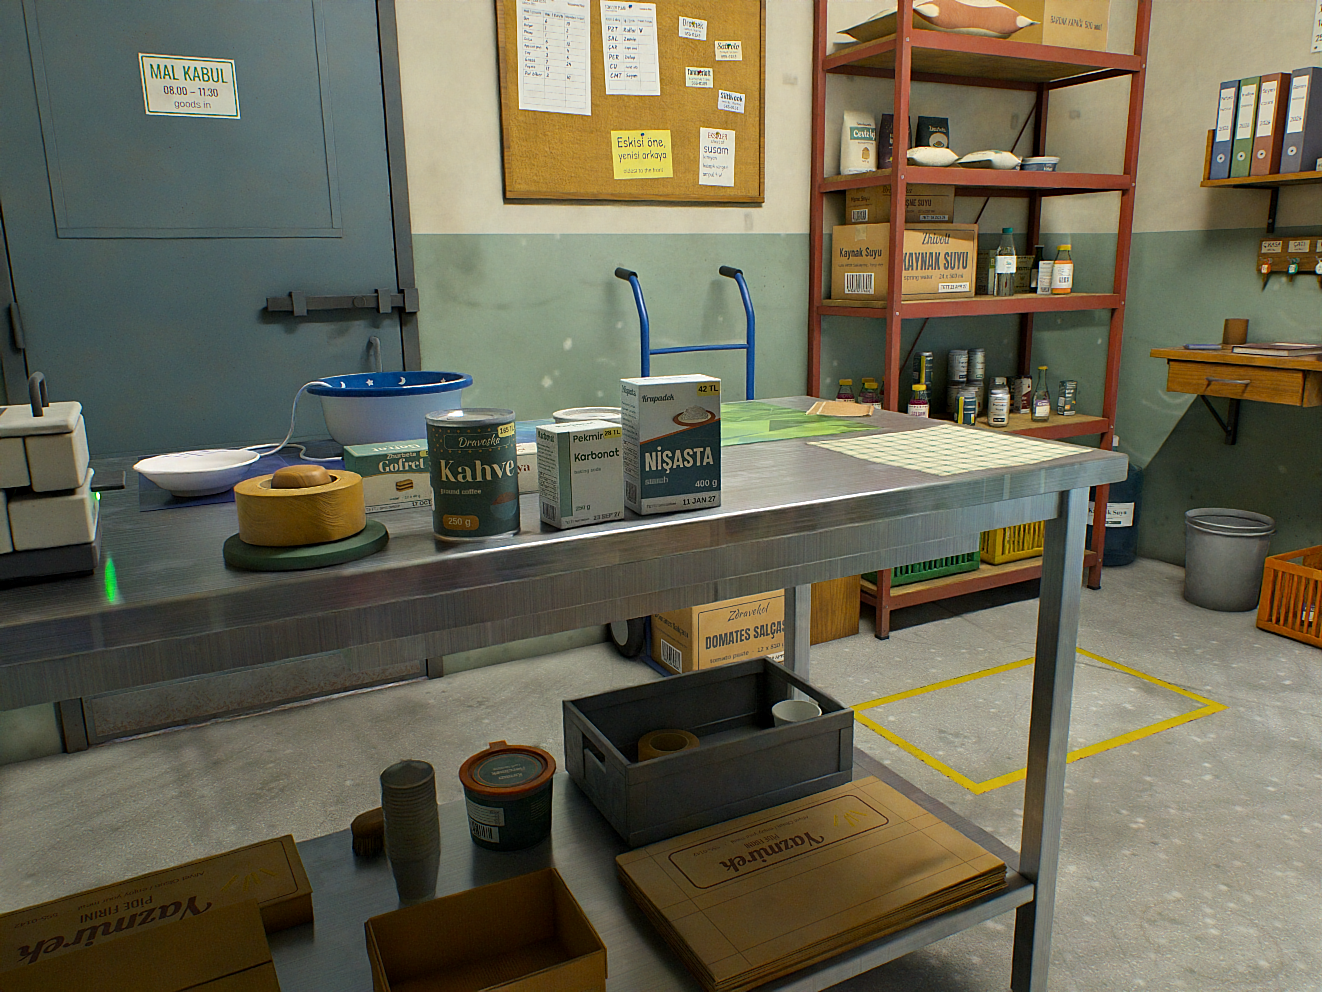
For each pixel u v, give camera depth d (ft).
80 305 7.488
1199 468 12.046
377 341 8.397
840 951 4.415
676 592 4.158
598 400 9.676
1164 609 10.935
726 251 10.012
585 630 10.114
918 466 4.171
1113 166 12.318
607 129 9.131
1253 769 7.503
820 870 4.786
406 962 4.257
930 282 10.054
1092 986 5.297
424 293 8.694
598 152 9.134
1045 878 4.898
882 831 5.105
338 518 2.971
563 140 8.959
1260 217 11.035
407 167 8.420
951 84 10.911
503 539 3.176
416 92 8.335
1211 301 11.656
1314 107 9.719
